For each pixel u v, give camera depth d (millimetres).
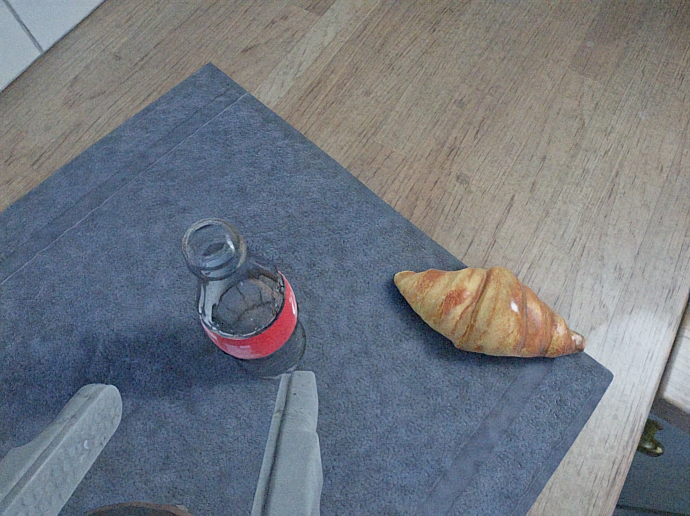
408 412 325
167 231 379
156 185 396
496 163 410
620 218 389
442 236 382
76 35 471
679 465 556
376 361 338
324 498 303
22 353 339
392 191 399
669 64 458
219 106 429
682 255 376
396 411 325
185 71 451
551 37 470
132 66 454
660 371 340
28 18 428
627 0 494
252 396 329
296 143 413
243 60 456
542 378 334
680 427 354
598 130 425
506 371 336
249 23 476
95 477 307
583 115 431
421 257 370
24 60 445
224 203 389
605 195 398
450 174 405
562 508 305
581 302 360
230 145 412
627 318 355
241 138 415
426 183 402
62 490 134
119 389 330
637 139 421
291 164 404
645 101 439
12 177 404
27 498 119
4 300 355
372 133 422
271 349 256
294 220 383
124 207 387
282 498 110
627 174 406
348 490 305
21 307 353
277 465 121
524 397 329
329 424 321
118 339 344
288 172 401
